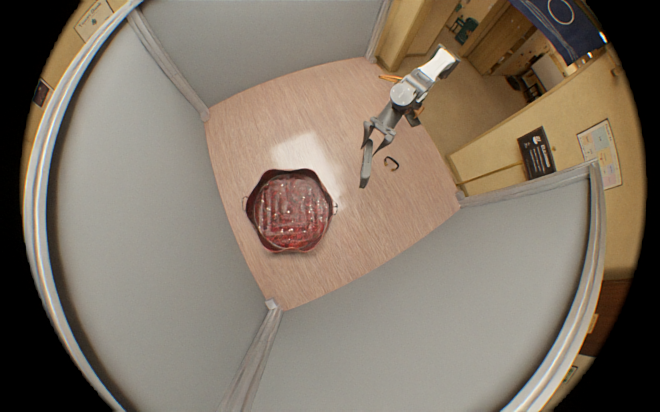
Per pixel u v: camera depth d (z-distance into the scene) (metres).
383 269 0.635
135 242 0.178
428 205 0.770
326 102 0.824
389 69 1.882
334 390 0.169
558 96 0.389
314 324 0.437
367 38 0.784
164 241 0.262
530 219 0.290
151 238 0.226
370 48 0.839
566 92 0.312
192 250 0.350
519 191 0.433
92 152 0.104
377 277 0.591
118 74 0.150
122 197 0.175
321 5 0.499
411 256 0.614
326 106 0.819
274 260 0.655
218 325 0.282
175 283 0.236
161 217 0.281
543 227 0.222
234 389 0.157
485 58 2.010
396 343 0.240
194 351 0.166
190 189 0.456
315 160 0.756
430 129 1.799
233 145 0.732
